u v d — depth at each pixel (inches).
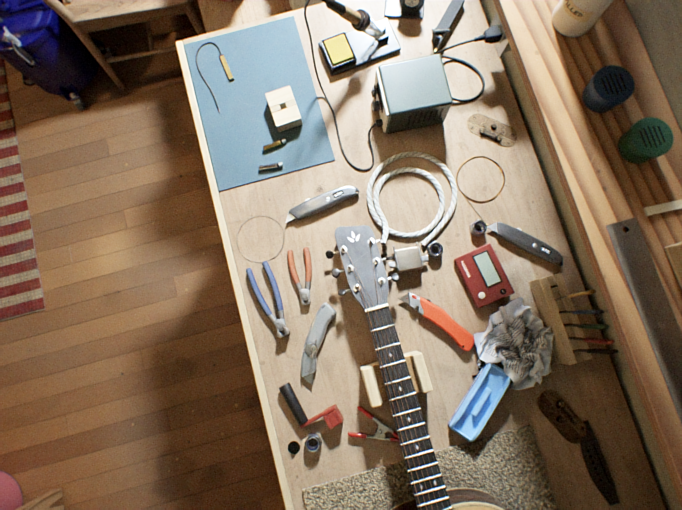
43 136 78.28
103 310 73.17
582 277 37.91
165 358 71.71
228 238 38.34
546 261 37.38
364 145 39.37
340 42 39.75
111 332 72.57
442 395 35.86
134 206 75.87
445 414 35.63
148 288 73.58
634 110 24.42
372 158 39.00
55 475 69.26
